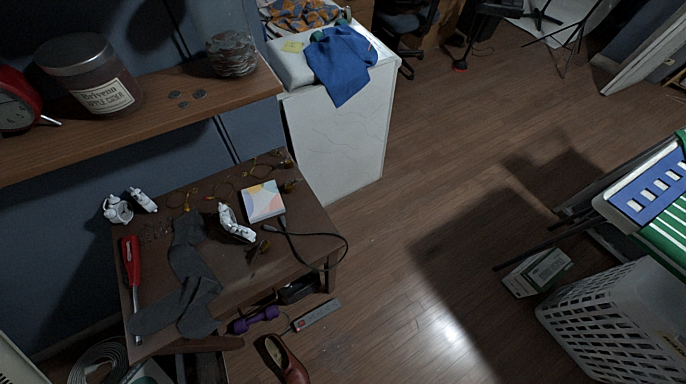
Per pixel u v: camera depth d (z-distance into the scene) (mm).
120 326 1193
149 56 492
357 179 1523
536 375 1126
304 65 960
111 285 979
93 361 1117
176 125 442
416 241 1437
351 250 1402
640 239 693
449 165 1722
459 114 1984
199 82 487
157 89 474
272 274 632
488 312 1254
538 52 2452
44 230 659
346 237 1441
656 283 802
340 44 958
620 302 853
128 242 646
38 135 410
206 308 587
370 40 1154
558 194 1618
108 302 1056
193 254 650
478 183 1650
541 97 2108
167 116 438
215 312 586
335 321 1220
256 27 550
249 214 699
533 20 2770
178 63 526
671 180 774
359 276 1331
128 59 479
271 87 484
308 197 749
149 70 509
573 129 1922
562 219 1527
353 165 1405
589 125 1947
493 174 1690
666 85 2181
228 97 466
